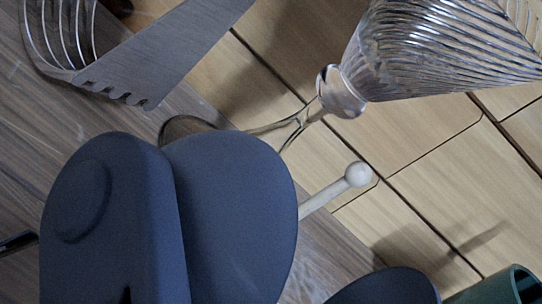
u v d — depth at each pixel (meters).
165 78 0.374
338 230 0.555
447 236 0.576
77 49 0.419
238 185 0.112
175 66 0.368
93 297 0.099
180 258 0.099
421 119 0.517
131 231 0.099
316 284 0.489
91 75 0.356
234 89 0.511
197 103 0.497
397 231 0.576
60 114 0.385
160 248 0.097
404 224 0.572
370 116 0.518
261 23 0.482
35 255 0.323
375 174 0.553
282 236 0.110
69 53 0.419
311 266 0.497
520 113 0.509
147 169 0.105
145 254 0.096
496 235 0.573
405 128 0.522
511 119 0.513
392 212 0.566
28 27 0.404
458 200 0.556
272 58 0.496
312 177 0.551
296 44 0.489
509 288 0.457
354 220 0.572
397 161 0.538
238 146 0.118
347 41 0.486
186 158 0.117
